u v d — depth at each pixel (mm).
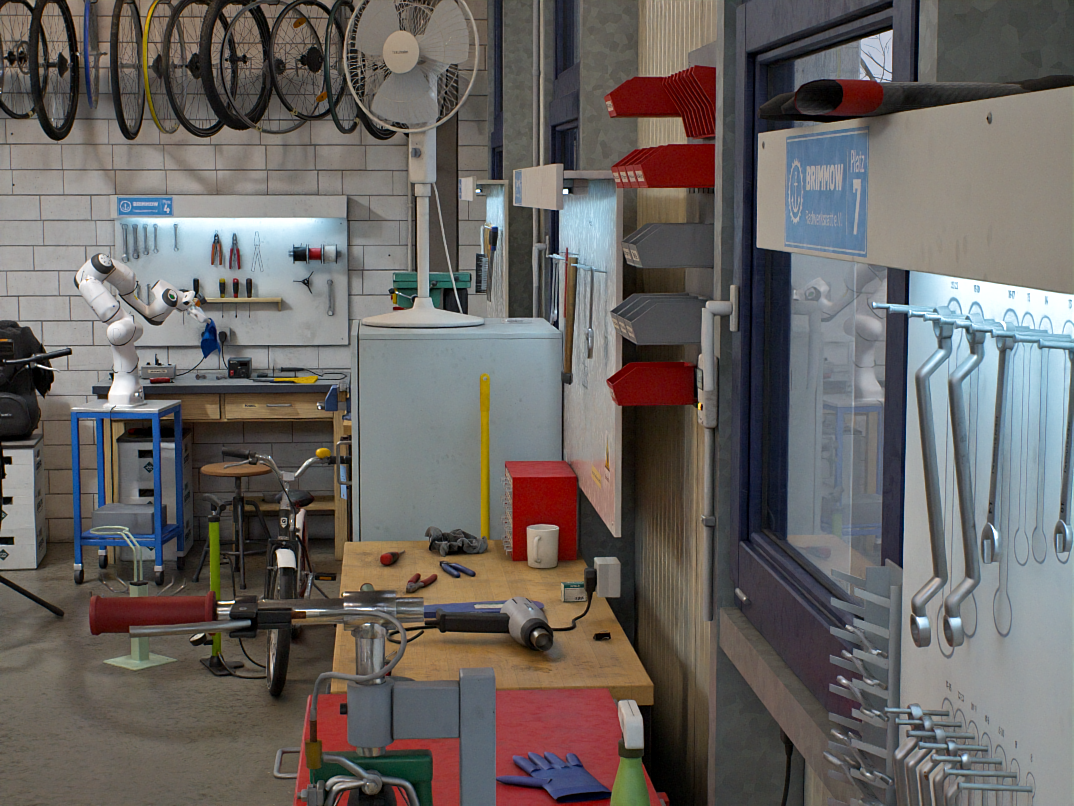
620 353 3939
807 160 1612
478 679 1590
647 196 4617
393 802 1604
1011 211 1096
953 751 1510
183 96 9252
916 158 1288
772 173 1758
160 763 5899
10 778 5748
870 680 1777
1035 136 1055
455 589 4369
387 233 9550
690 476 4021
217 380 9167
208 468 8558
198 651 7332
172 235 9438
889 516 1954
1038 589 1397
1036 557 1401
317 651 7334
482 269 7740
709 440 2910
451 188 9547
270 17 9385
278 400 9017
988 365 1508
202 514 9631
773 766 2954
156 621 1562
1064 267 1012
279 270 9503
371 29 5249
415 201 9609
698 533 3918
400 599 1588
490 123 8810
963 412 1449
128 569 8916
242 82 9405
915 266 1293
